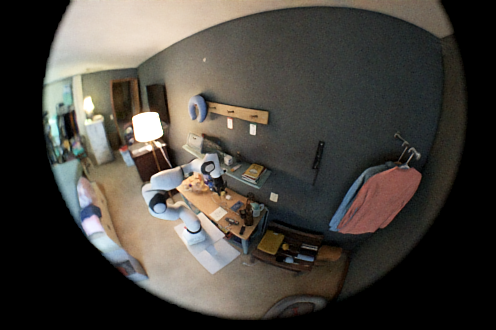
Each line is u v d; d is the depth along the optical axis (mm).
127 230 558
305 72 712
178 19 759
